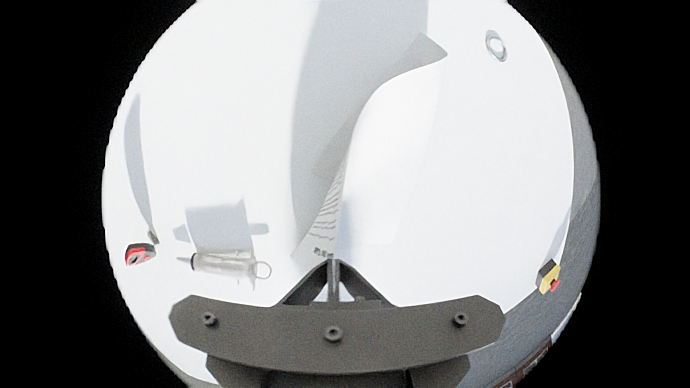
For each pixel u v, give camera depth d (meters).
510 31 0.195
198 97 0.206
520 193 0.313
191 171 0.242
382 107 0.177
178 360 0.529
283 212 0.280
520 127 0.264
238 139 0.236
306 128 0.241
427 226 0.314
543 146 0.282
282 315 0.058
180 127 0.216
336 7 0.184
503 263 0.381
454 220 0.316
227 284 0.323
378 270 0.337
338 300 0.069
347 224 0.286
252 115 0.227
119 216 0.243
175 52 0.168
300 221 0.288
